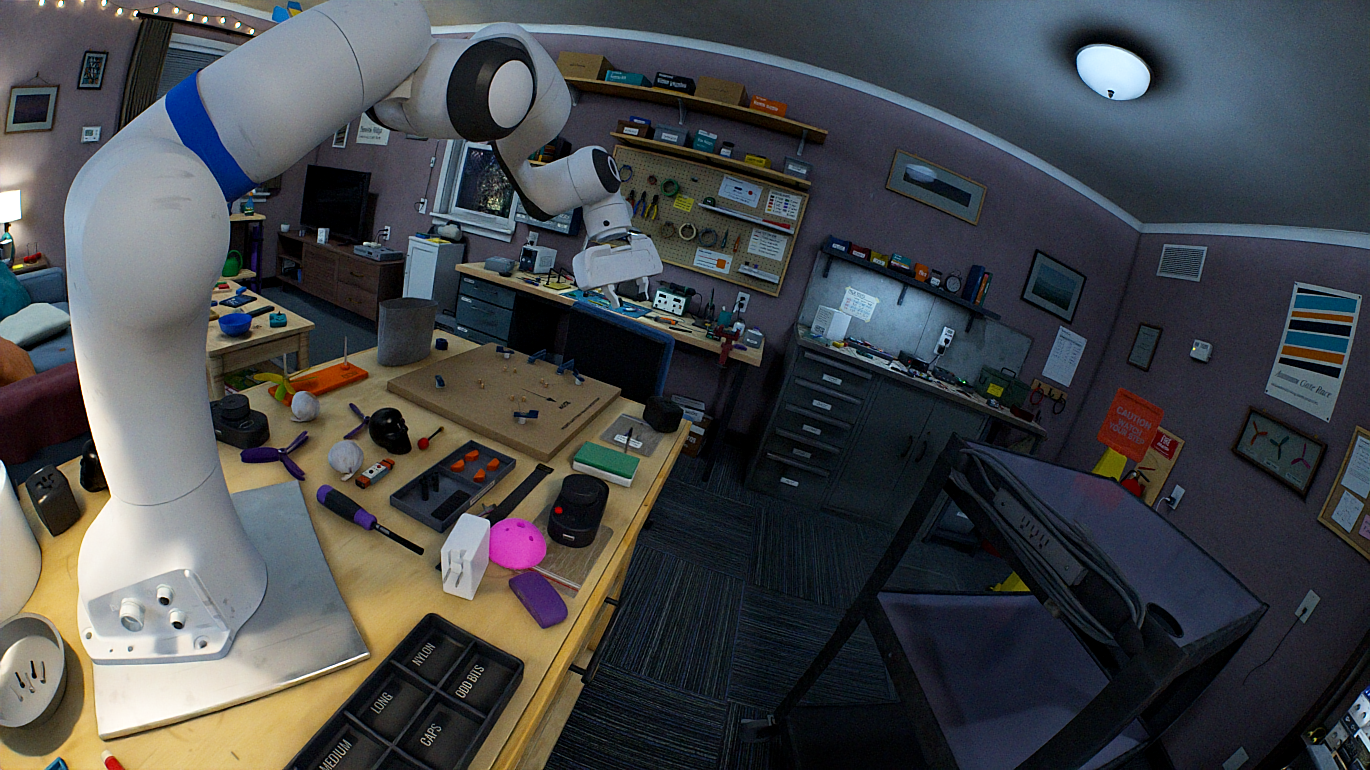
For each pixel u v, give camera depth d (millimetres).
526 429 716
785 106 2183
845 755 866
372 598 347
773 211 2510
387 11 237
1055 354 2336
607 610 1029
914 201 2331
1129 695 254
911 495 2283
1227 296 1192
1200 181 1079
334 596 320
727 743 1030
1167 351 1634
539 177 714
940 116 2132
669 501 2166
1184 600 321
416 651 314
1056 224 2132
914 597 858
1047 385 2384
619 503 635
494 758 254
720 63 2340
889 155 2291
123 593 145
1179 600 320
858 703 1033
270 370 1783
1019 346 2384
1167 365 1619
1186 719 735
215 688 176
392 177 2990
